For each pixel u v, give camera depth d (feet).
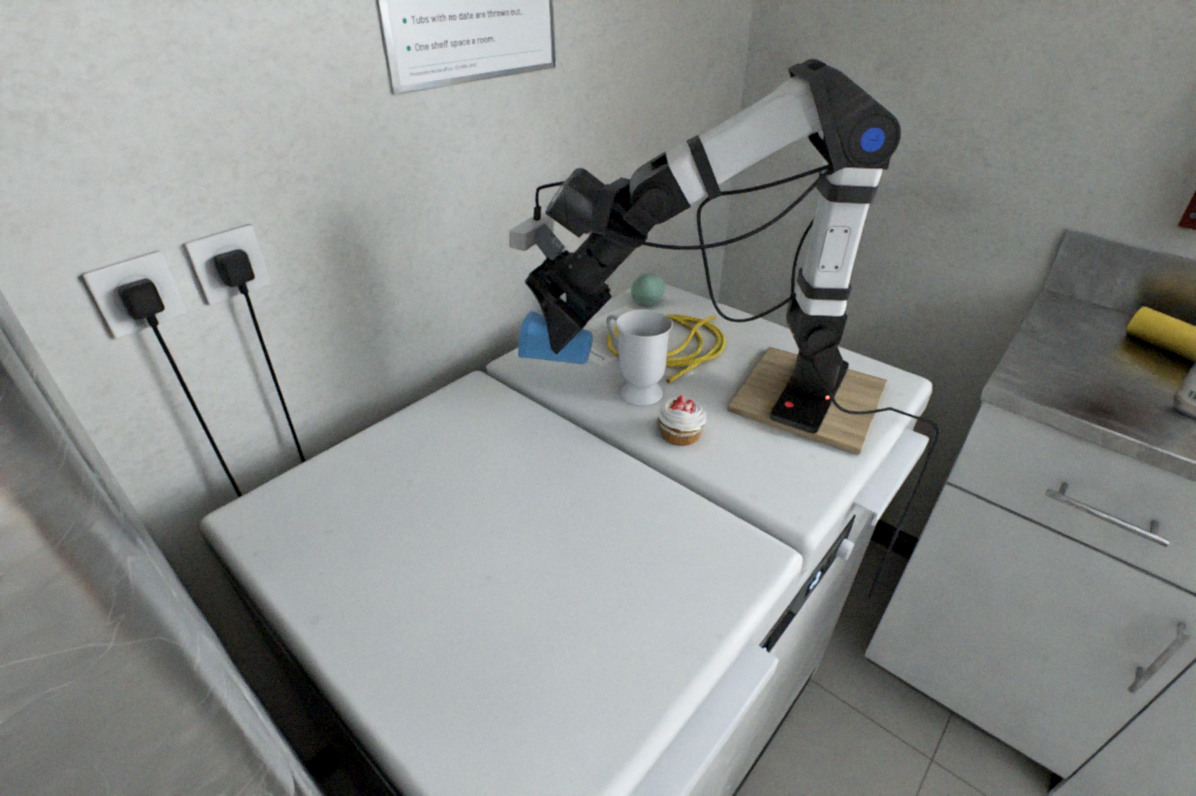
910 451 2.833
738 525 2.373
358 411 3.308
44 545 0.319
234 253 2.424
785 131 2.236
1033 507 3.283
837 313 2.647
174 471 2.664
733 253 5.686
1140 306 3.727
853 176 2.299
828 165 2.269
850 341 5.285
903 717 4.622
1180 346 3.302
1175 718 3.225
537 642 1.969
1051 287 4.026
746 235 2.280
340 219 2.803
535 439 2.797
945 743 4.452
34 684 0.339
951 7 3.740
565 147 3.695
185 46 2.093
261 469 2.994
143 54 2.010
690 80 4.351
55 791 0.372
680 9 3.972
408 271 3.200
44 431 0.316
